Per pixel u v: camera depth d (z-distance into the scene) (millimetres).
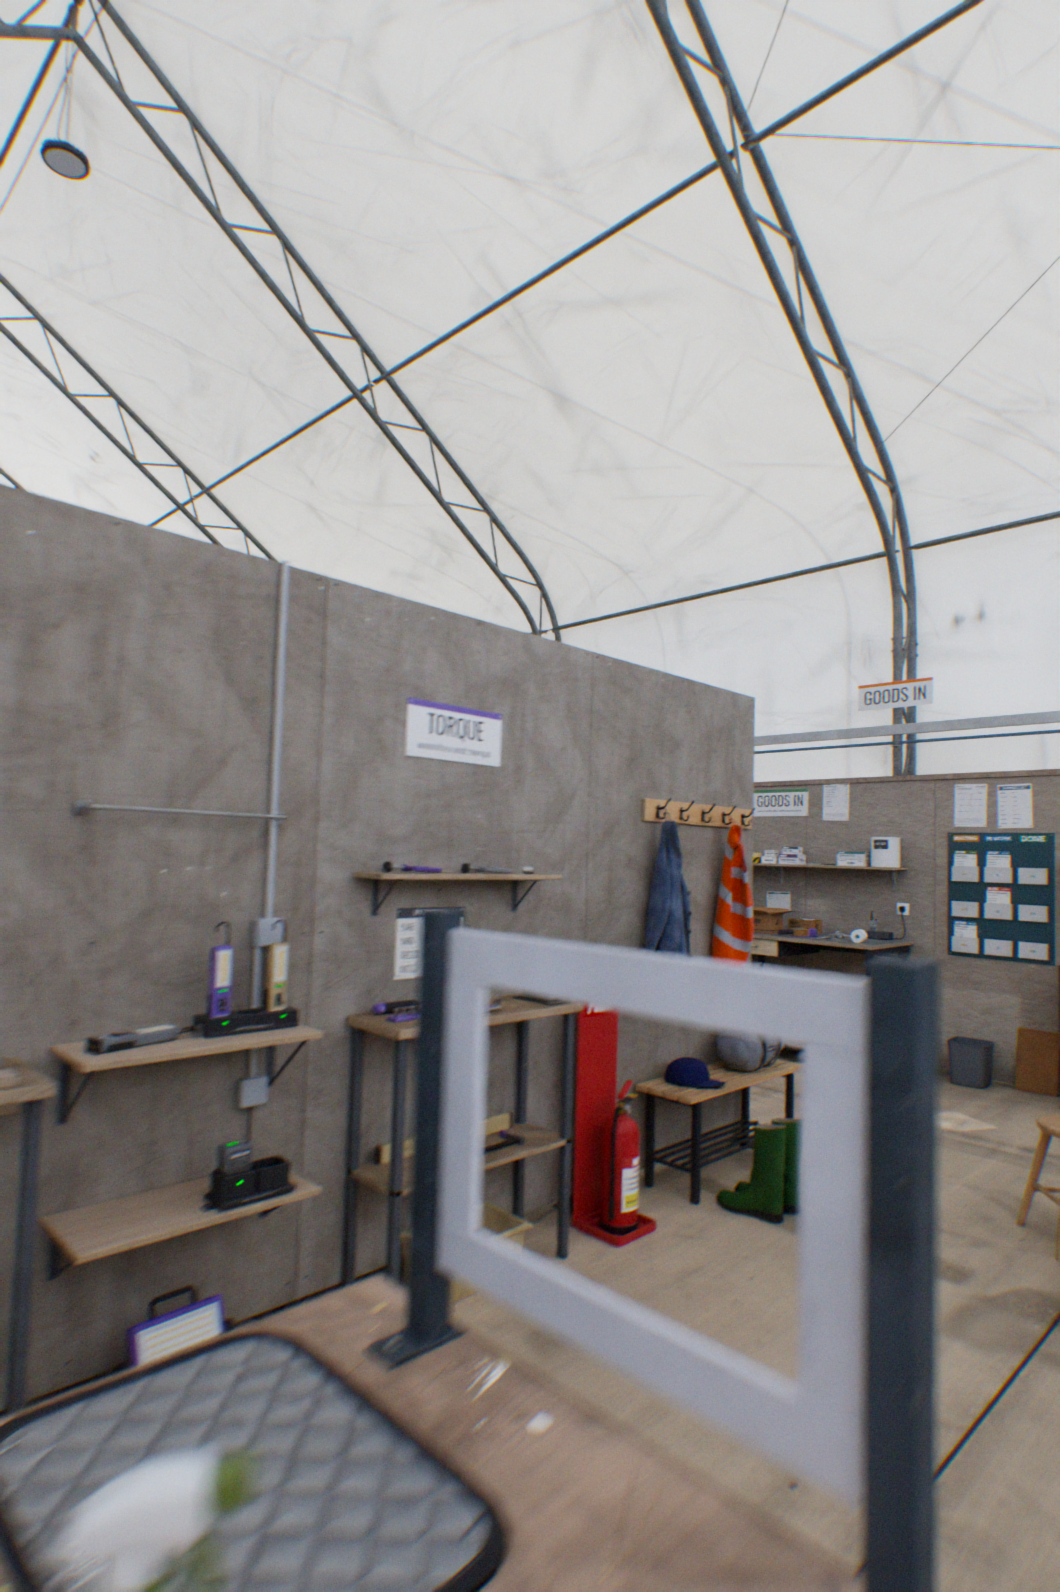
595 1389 2321
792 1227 3391
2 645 2103
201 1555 435
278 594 2627
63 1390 2247
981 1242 3305
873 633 7000
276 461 9580
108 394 9890
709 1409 753
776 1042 4112
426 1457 821
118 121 6967
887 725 6529
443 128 5930
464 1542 721
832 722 7205
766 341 6164
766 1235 3311
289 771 2640
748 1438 725
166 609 2386
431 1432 865
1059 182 4757
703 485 7401
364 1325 1056
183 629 2418
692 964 794
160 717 2368
